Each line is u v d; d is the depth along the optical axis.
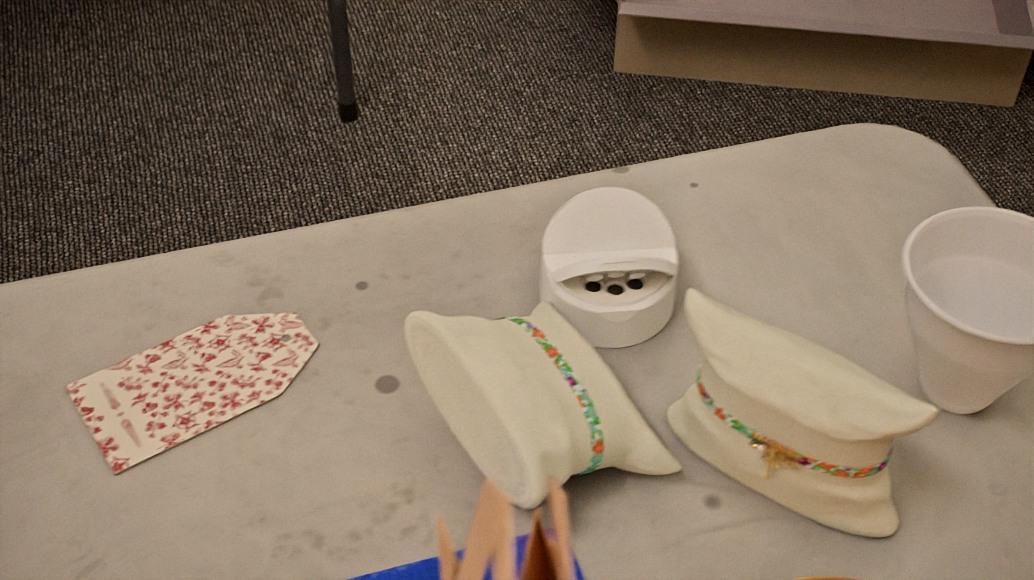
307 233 0.690
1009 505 0.576
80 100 1.956
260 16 2.113
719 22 1.833
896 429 0.511
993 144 1.913
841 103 1.975
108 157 1.866
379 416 0.606
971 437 0.602
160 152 1.875
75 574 0.546
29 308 0.650
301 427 0.601
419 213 0.702
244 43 2.061
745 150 0.742
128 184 1.827
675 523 0.567
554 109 1.956
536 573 0.314
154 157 1.868
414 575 0.546
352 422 0.603
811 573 0.551
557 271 0.620
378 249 0.683
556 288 0.628
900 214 0.707
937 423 0.607
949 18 2.125
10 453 0.589
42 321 0.644
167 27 2.088
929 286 0.608
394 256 0.679
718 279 0.671
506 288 0.664
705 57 1.981
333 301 0.656
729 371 0.539
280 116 1.936
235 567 0.549
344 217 1.786
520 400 0.543
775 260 0.681
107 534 0.560
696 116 1.949
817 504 0.555
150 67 2.015
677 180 0.724
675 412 0.596
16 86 1.977
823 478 0.543
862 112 1.961
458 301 0.657
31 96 1.961
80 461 0.586
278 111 1.944
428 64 2.029
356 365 0.627
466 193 1.823
